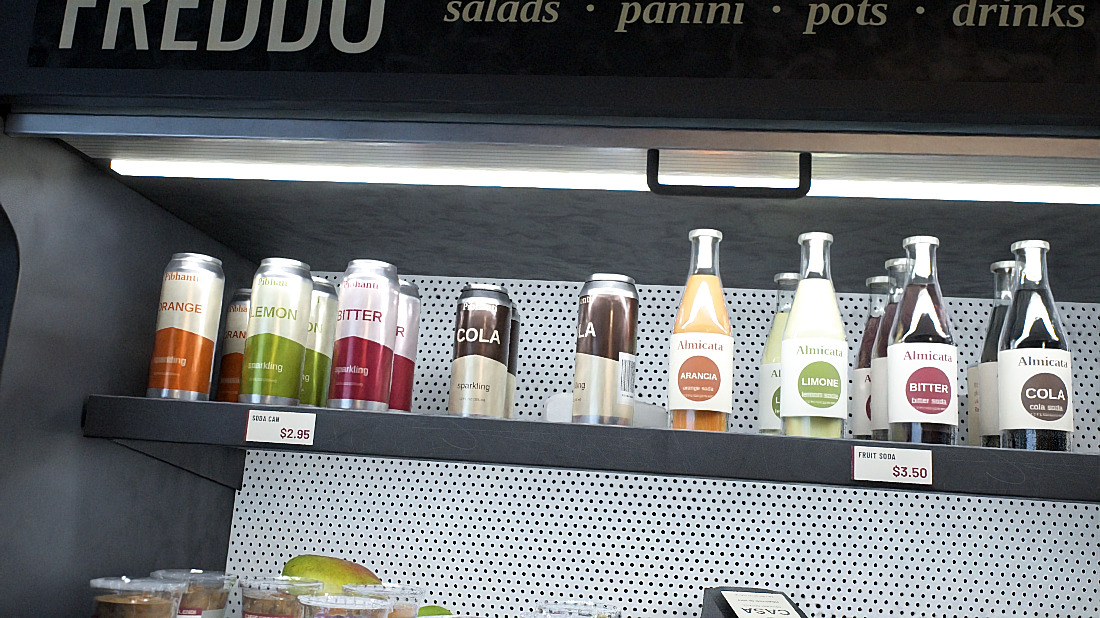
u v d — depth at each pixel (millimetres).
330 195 952
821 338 867
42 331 847
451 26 716
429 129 734
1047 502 1142
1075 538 1131
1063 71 659
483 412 975
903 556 1147
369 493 1257
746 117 694
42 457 855
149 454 1018
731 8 694
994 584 1130
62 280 872
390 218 1019
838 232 959
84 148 848
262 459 1256
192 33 738
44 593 866
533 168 821
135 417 902
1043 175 756
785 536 1166
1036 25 667
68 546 899
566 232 1026
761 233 981
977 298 1198
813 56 680
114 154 859
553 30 706
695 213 929
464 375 983
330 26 727
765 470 830
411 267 1239
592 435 852
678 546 1178
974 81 664
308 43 726
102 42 745
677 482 1193
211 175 887
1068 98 655
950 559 1141
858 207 878
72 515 903
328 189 932
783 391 882
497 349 992
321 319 1018
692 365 878
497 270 1223
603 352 901
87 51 745
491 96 701
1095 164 726
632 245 1060
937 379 850
